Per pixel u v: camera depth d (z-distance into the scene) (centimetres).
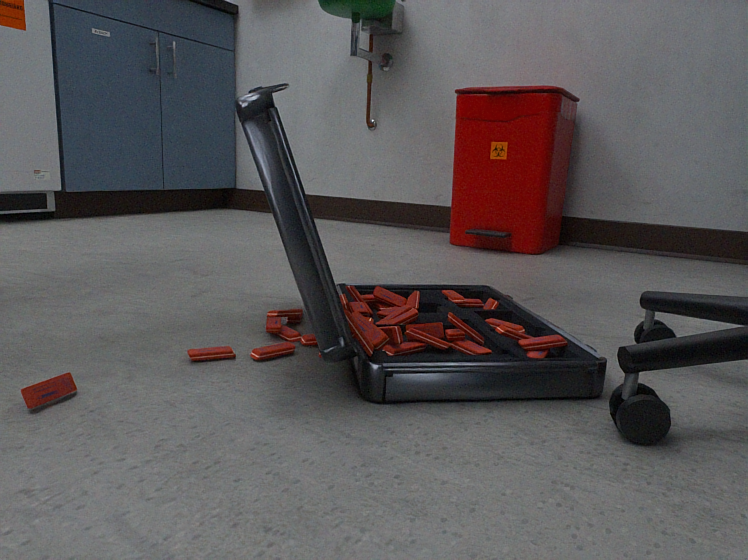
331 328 57.6
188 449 49.3
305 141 246.2
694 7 168.5
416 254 161.6
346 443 51.7
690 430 57.7
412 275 130.9
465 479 46.7
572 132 183.1
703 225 176.2
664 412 52.8
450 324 76.4
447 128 212.9
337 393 62.7
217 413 56.4
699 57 169.8
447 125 212.7
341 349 58.1
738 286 136.4
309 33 236.5
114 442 49.9
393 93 221.7
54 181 193.4
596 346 84.0
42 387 55.9
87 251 141.8
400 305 88.3
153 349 73.8
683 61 172.0
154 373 65.9
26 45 179.5
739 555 38.9
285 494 43.4
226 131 258.9
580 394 63.8
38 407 55.9
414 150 221.1
